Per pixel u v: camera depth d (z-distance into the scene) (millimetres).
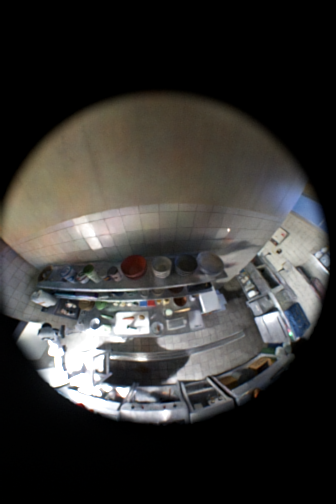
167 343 1347
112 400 504
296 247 868
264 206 398
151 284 548
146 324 943
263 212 432
